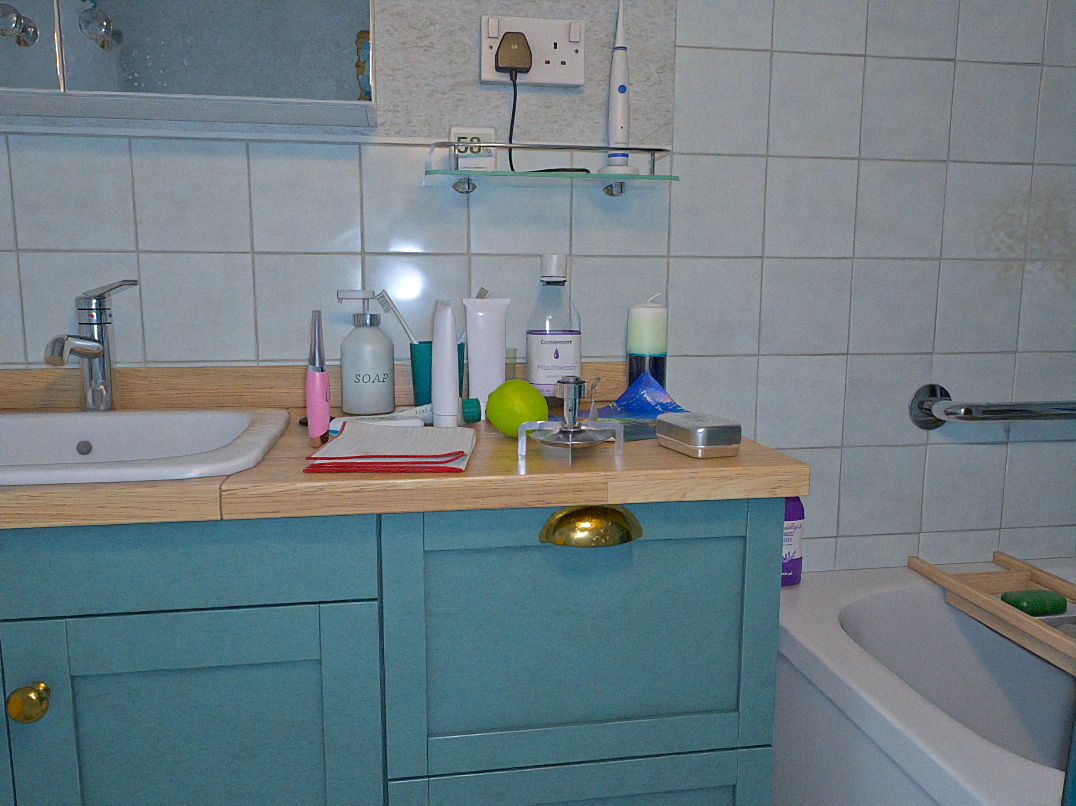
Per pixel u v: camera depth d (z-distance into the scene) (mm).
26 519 703
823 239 1290
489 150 1090
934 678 1333
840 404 1336
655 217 1241
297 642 785
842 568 1381
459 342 1147
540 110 1191
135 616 757
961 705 1351
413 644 804
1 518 700
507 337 1232
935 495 1389
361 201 1172
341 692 799
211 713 790
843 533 1372
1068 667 1072
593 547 828
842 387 1332
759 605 859
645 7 1193
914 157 1294
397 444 867
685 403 1293
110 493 711
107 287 1039
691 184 1243
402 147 1168
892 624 1294
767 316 1294
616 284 1247
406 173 1174
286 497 736
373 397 1112
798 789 1121
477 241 1204
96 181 1110
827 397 1330
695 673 867
